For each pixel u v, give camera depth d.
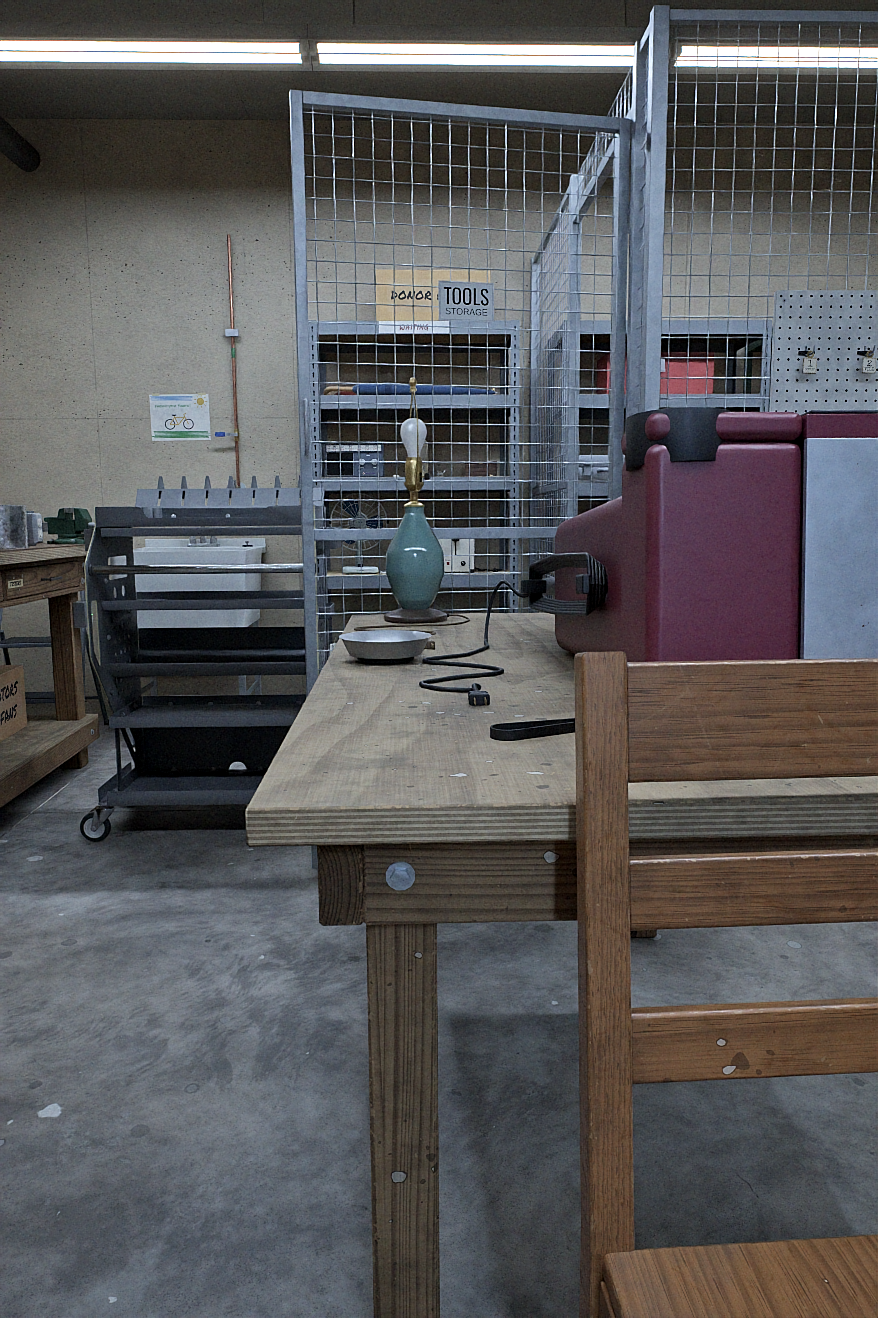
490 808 0.728
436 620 2.019
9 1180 1.398
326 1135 1.495
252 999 1.922
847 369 2.336
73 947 2.164
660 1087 1.614
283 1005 1.898
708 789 0.763
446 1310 1.162
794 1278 0.660
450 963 2.072
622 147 2.459
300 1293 1.190
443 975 2.017
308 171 4.305
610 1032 0.682
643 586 0.867
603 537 1.154
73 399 4.417
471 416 4.479
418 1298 0.888
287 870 2.631
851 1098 1.580
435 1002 0.848
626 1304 0.639
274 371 4.429
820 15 2.243
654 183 2.278
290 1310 1.164
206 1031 1.803
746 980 1.985
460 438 4.503
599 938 0.680
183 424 4.449
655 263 2.305
